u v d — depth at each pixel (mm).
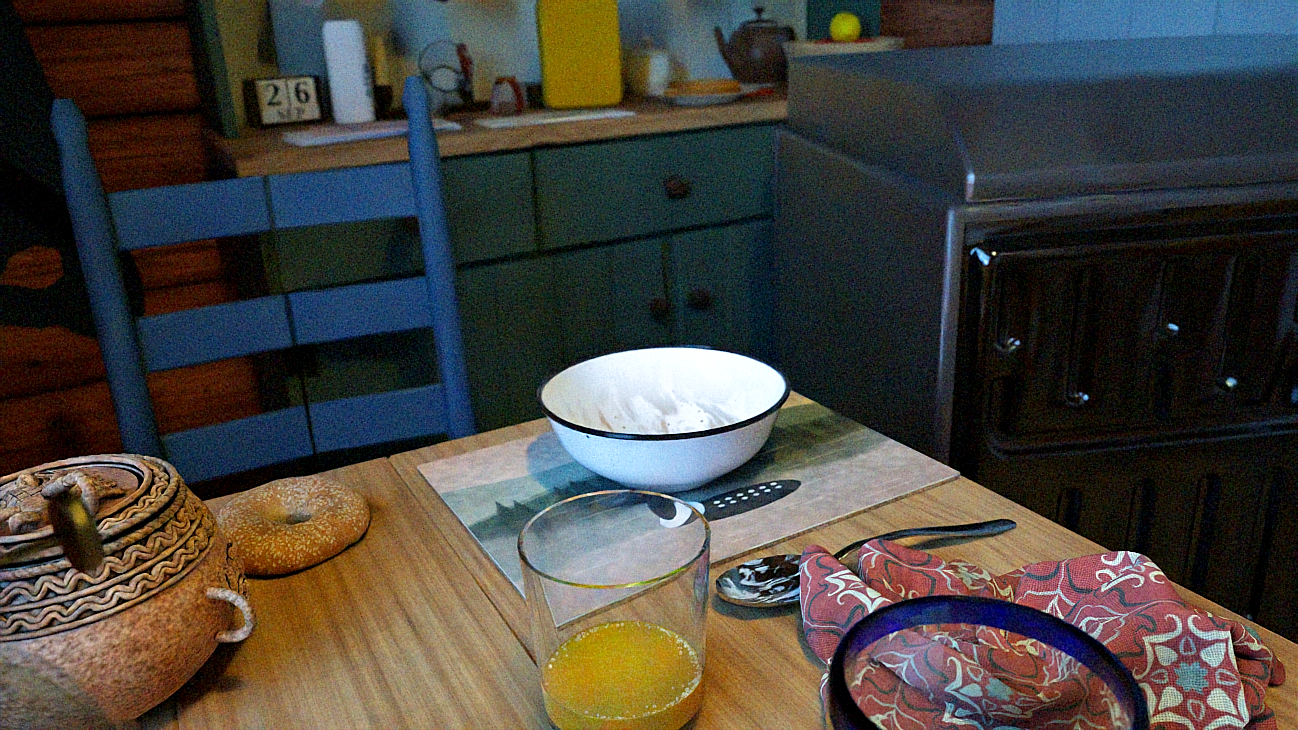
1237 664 404
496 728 426
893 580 494
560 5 1640
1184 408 903
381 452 1525
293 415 1116
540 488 628
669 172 1634
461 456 679
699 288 1730
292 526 559
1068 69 907
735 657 465
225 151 1381
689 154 1643
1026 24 2435
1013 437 903
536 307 1585
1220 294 868
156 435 1040
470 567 554
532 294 1575
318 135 1394
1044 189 805
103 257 978
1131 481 923
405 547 575
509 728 426
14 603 382
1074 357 880
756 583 515
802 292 1274
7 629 379
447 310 1128
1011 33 2479
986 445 889
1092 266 849
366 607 518
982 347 856
